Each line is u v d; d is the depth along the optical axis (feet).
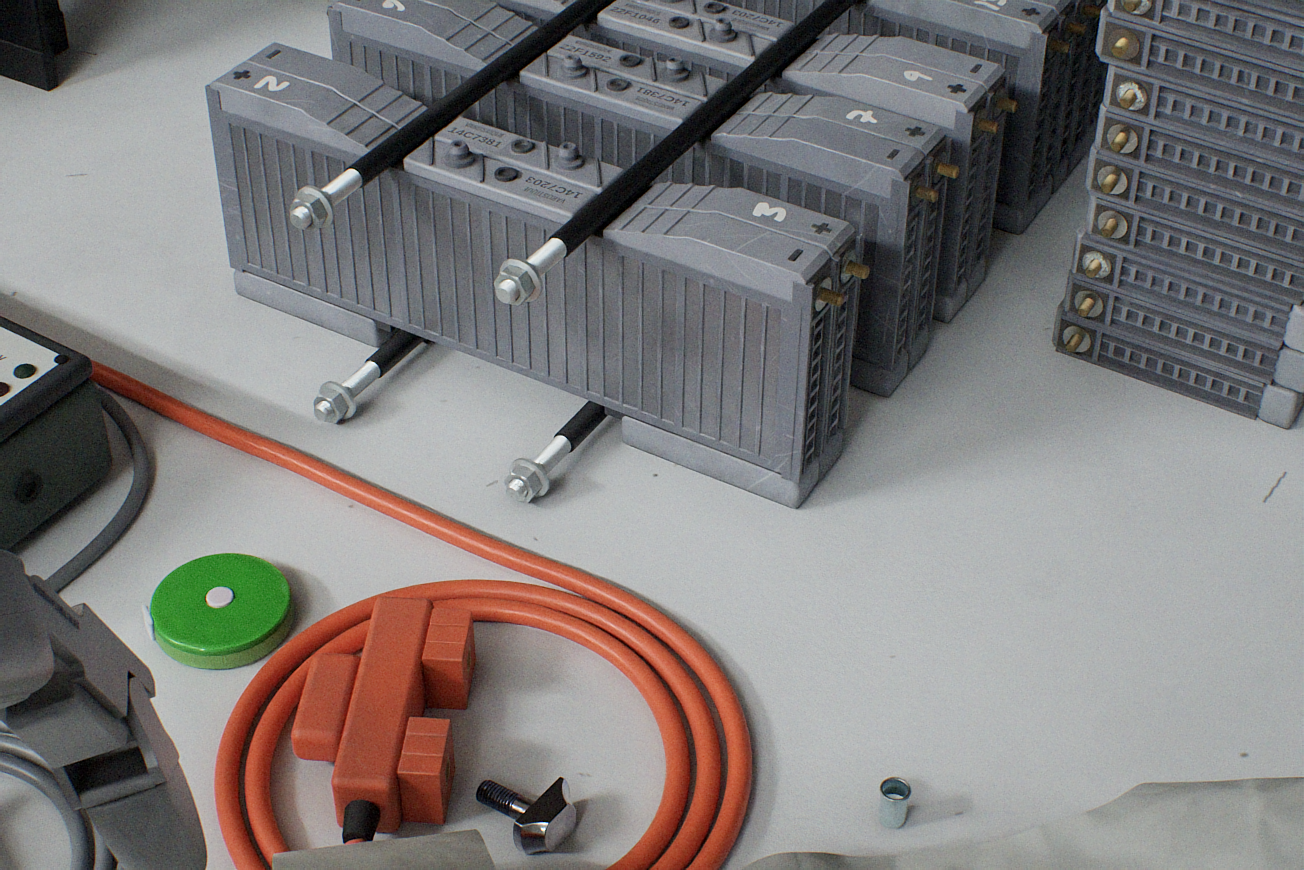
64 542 2.405
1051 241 2.930
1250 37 2.308
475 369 2.678
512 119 2.701
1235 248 2.492
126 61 3.334
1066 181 3.060
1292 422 2.585
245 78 2.585
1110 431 2.588
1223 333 2.567
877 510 2.465
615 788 2.117
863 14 2.859
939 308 2.752
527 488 2.438
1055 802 2.104
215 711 2.195
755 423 2.413
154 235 2.923
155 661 2.253
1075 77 2.926
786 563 2.390
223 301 2.795
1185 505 2.476
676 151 2.484
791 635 2.296
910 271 2.546
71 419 2.371
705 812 2.061
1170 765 2.144
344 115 2.536
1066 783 2.124
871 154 2.448
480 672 2.247
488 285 2.520
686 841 2.029
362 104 2.559
